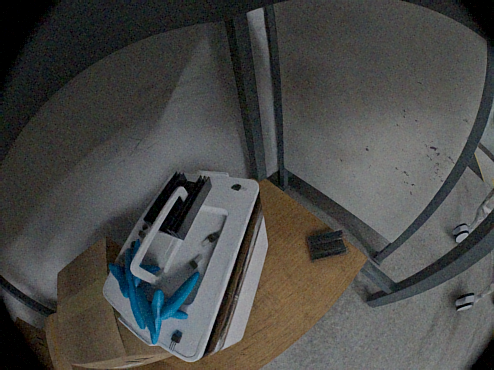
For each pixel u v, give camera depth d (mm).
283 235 459
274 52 409
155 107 333
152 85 297
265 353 254
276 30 345
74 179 253
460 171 168
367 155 380
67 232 270
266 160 718
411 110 222
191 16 147
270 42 409
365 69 255
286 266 397
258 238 313
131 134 325
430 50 110
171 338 122
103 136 274
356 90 305
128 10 55
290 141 609
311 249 414
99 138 268
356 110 337
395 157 312
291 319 304
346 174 476
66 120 181
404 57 167
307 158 586
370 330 357
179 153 447
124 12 54
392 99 246
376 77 246
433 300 322
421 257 472
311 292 341
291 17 284
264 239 375
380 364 246
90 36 53
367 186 429
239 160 617
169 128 388
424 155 241
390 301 313
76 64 83
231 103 467
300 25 287
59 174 213
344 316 422
